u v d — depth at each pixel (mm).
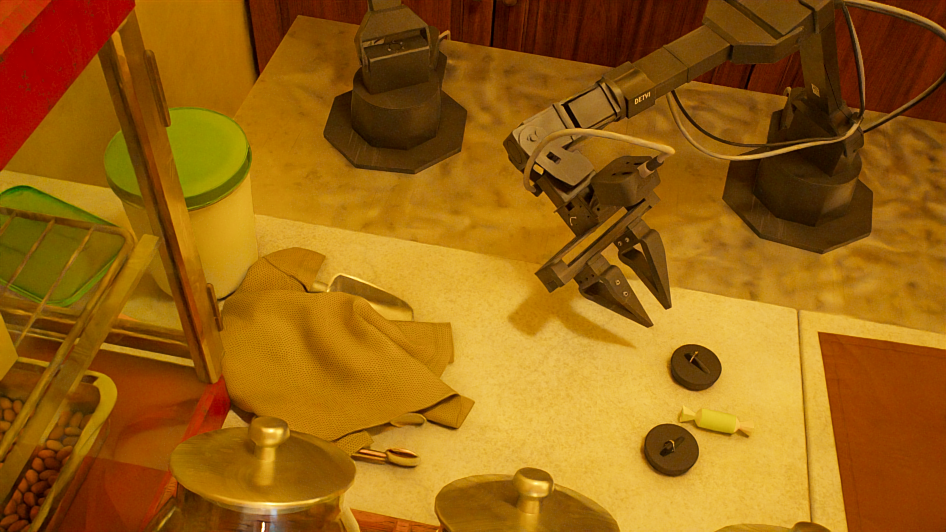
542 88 1431
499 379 887
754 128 1389
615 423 860
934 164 1352
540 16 1900
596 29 1897
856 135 1139
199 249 861
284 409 826
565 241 1209
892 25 1765
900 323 1142
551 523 528
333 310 890
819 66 1052
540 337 924
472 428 849
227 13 1964
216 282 906
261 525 648
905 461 846
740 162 1321
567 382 889
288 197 1240
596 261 857
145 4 1604
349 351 863
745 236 1232
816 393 894
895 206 1287
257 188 1249
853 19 1772
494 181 1281
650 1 1826
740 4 947
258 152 1298
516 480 535
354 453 812
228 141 857
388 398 848
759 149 1342
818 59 1041
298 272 926
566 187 874
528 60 1479
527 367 898
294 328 883
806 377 907
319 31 1505
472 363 898
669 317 950
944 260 1220
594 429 854
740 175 1301
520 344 917
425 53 1256
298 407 835
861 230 1238
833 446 854
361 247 995
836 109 1128
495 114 1382
